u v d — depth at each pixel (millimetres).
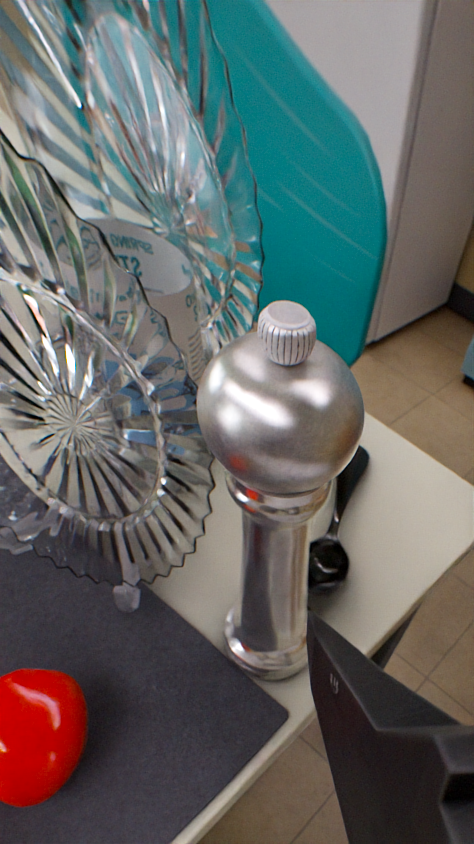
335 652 107
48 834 254
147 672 307
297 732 321
